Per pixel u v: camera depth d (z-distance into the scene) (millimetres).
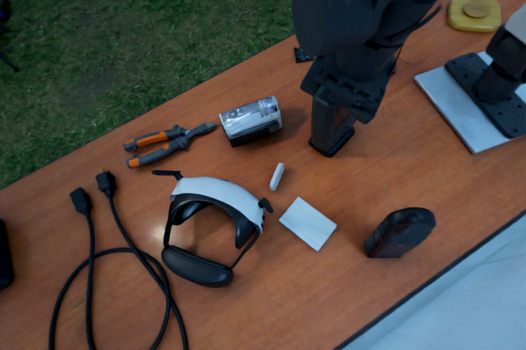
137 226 518
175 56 1786
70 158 602
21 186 586
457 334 277
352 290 432
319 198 500
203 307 446
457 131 517
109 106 1668
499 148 501
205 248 486
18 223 549
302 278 447
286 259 462
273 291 444
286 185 518
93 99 1708
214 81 648
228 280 426
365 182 503
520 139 504
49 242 525
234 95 624
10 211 563
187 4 2002
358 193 496
